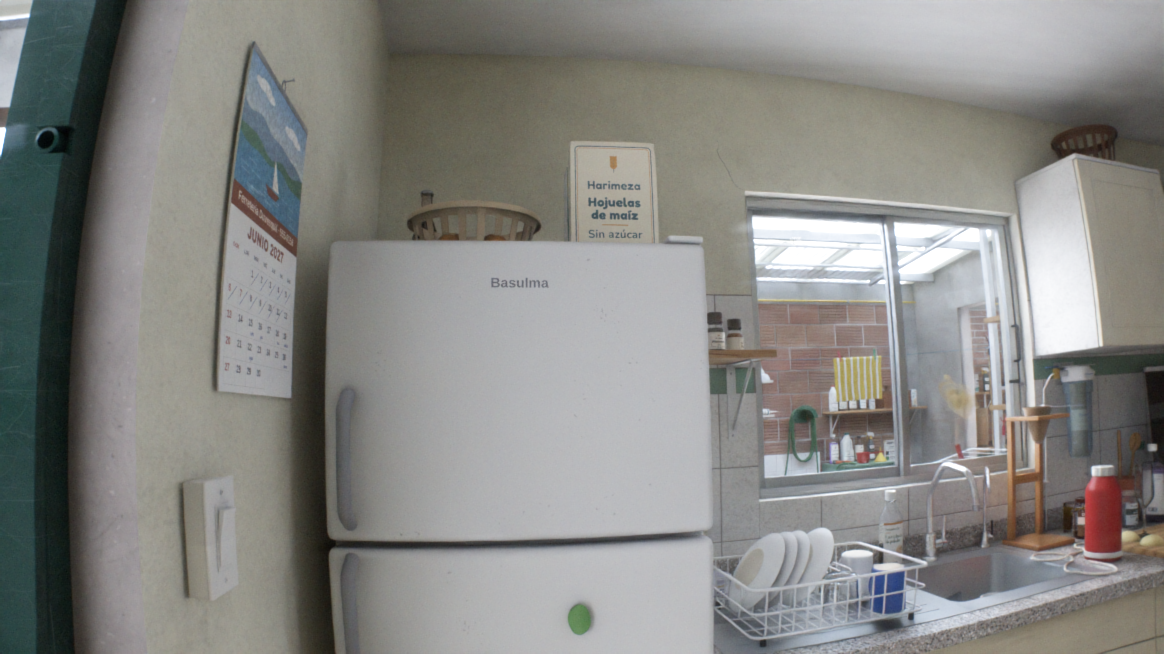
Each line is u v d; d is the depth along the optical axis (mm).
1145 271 1764
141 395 503
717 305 1837
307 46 979
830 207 1985
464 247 1022
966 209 2032
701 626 997
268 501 835
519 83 1844
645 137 1877
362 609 923
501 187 1796
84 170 488
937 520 1857
